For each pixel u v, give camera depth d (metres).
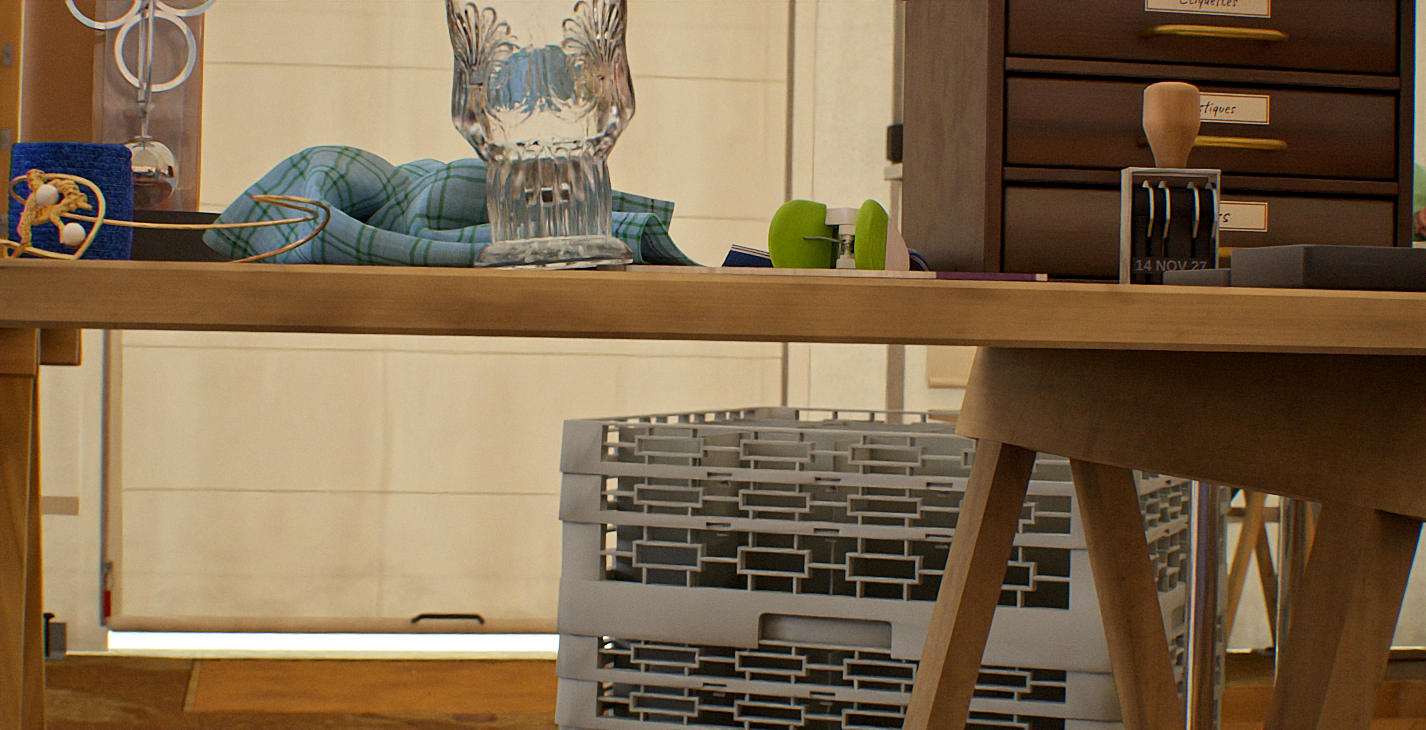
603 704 2.164
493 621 5.300
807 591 2.111
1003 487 1.349
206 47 5.232
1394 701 3.313
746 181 5.433
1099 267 1.251
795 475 2.000
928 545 2.069
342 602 5.295
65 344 2.867
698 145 5.415
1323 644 0.896
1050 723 2.029
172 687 4.779
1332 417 0.941
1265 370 1.018
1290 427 0.978
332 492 5.288
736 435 2.125
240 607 5.260
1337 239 1.273
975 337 0.815
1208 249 1.030
